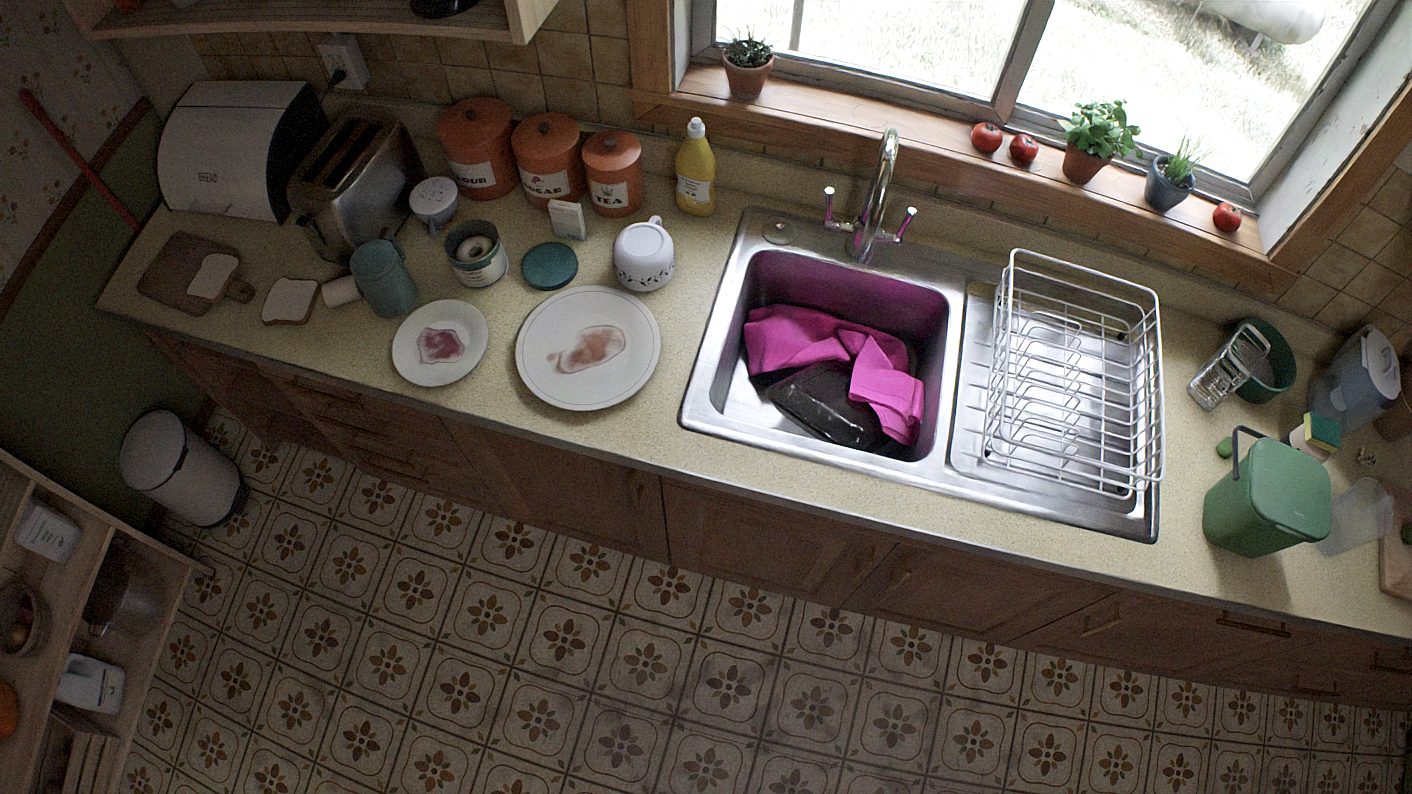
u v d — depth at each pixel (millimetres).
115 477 1829
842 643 1938
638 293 1326
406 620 1952
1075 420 1225
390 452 1728
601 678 1896
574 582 2010
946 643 1933
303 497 2105
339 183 1207
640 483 1404
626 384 1229
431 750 1798
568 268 1334
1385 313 1112
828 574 1624
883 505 1154
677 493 1397
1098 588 1273
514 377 1251
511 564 2029
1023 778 1762
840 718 1850
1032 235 1301
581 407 1205
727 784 1777
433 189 1354
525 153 1285
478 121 1307
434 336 1280
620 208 1377
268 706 1824
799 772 1789
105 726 1644
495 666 1904
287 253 1379
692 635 1949
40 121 1245
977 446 1203
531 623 1958
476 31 942
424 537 2059
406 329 1276
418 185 1362
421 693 1864
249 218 1427
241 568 2000
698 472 1178
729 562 1739
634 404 1229
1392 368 1010
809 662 1917
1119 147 1062
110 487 1812
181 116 1345
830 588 1711
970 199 1303
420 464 1740
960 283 1341
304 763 1760
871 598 1700
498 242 1282
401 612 1961
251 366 1587
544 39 1228
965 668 1902
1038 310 1321
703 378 1248
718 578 1903
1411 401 1092
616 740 1825
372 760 1777
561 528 1889
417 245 1380
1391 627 1023
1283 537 982
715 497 1360
